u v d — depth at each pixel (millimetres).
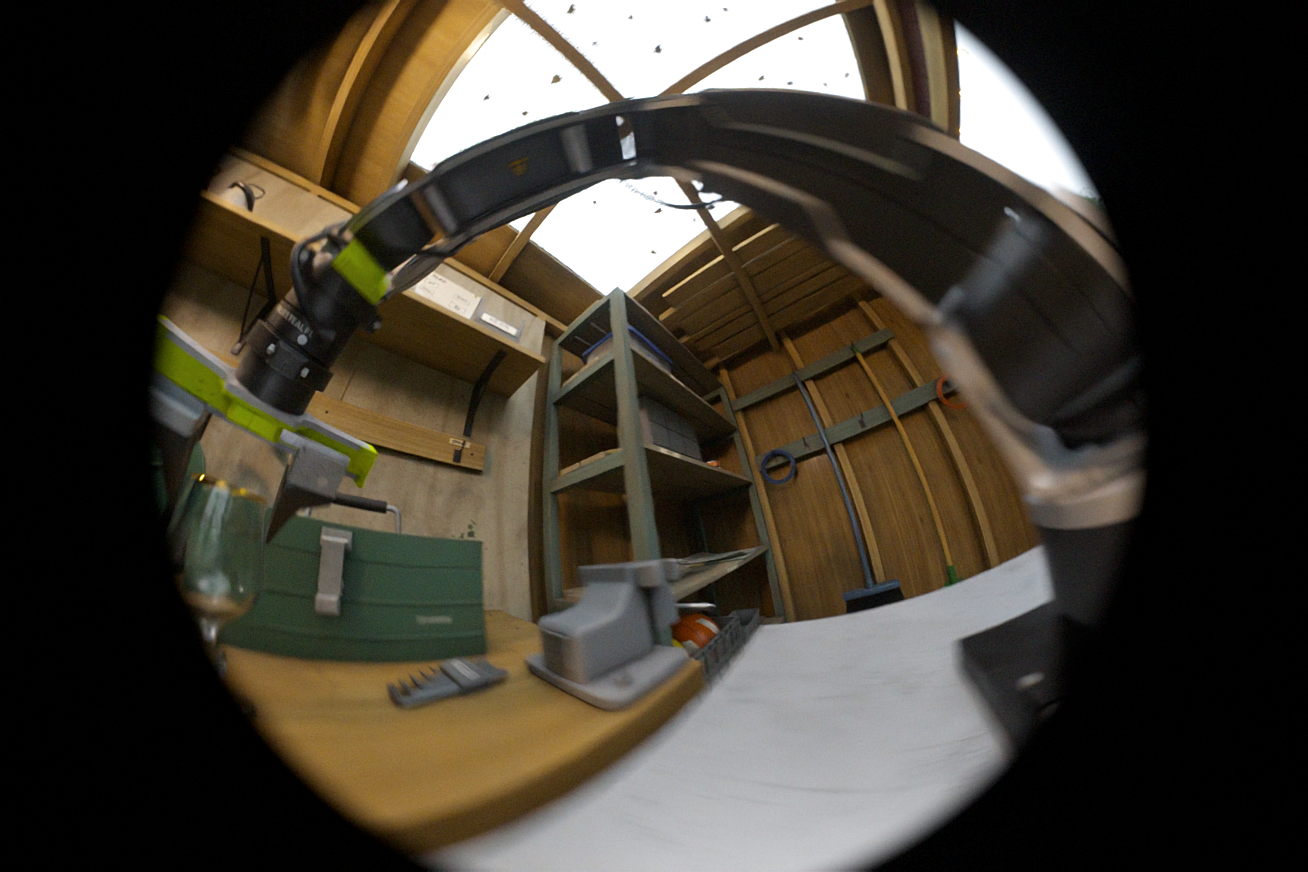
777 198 92
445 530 506
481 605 268
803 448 1237
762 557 1263
